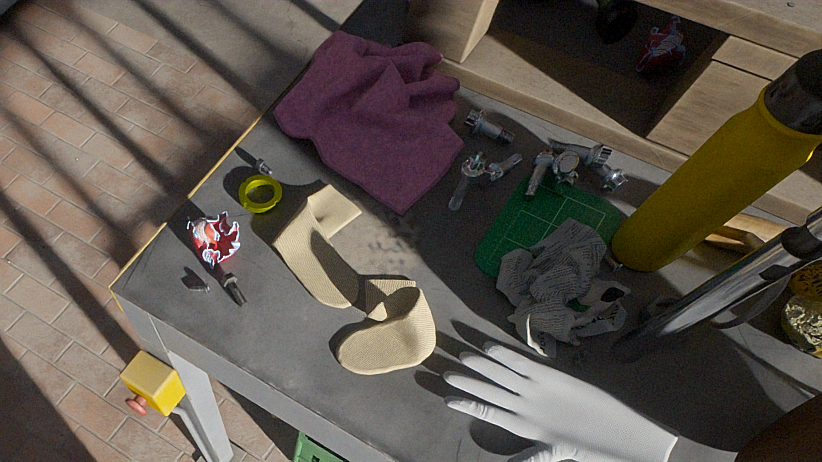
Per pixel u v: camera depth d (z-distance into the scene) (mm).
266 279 503
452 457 437
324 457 1071
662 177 525
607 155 494
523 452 425
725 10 405
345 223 517
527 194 509
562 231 485
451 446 441
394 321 460
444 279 495
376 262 504
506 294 473
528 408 441
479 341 472
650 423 428
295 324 485
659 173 527
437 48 558
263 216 528
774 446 389
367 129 553
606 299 463
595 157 497
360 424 450
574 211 513
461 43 540
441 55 555
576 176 500
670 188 420
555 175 531
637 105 532
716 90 451
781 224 463
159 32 1864
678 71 572
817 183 492
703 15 415
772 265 318
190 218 530
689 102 469
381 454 449
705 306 368
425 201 526
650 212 441
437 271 498
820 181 493
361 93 553
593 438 431
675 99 476
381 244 510
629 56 582
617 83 543
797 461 345
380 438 445
